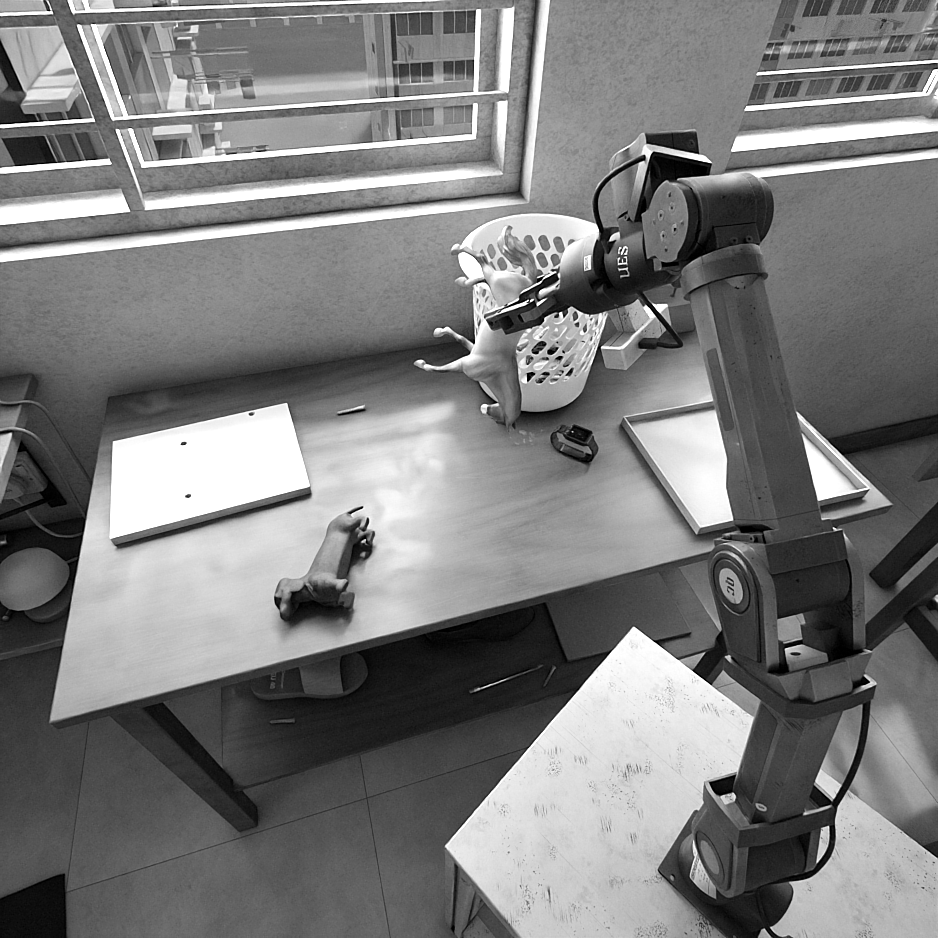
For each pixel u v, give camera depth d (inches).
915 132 49.27
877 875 24.45
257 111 34.92
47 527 49.34
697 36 36.98
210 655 28.74
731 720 28.71
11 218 35.67
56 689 27.48
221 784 40.98
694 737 28.14
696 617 54.05
